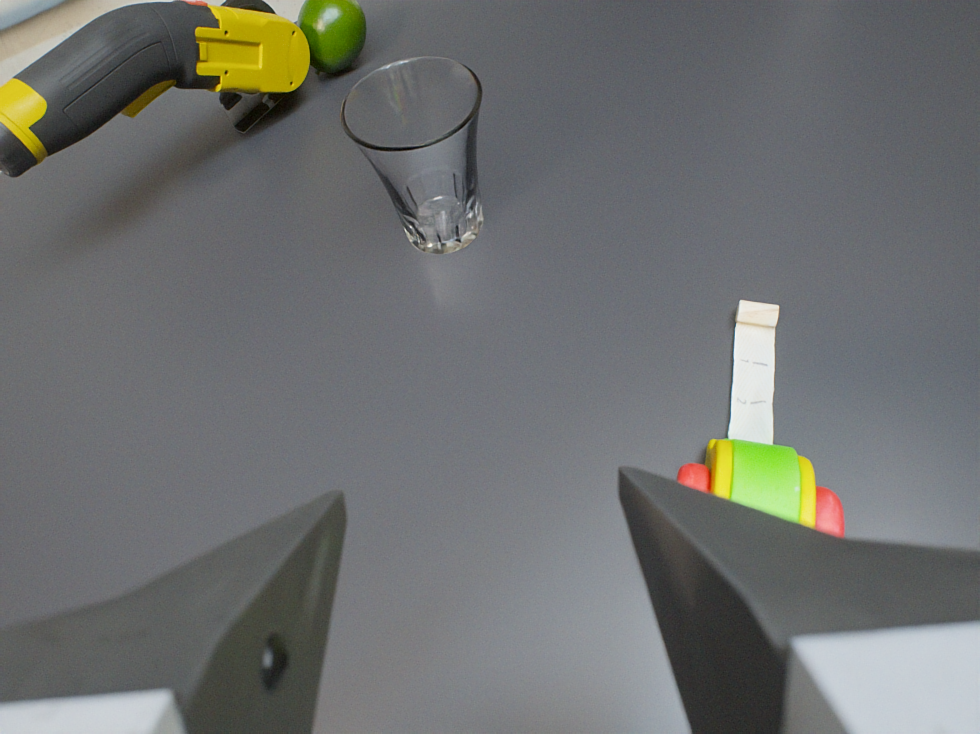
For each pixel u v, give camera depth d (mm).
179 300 434
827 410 326
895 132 420
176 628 62
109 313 437
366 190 465
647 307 375
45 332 436
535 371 363
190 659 57
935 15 477
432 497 332
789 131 435
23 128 358
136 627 63
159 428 380
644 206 418
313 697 86
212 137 527
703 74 480
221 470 359
